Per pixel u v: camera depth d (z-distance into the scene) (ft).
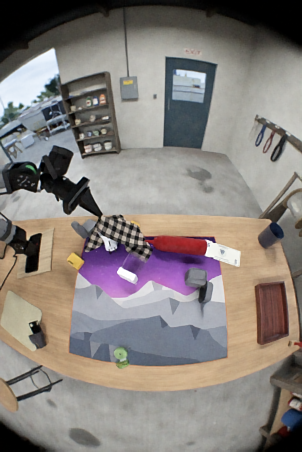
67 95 4.634
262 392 1.734
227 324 1.097
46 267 1.400
